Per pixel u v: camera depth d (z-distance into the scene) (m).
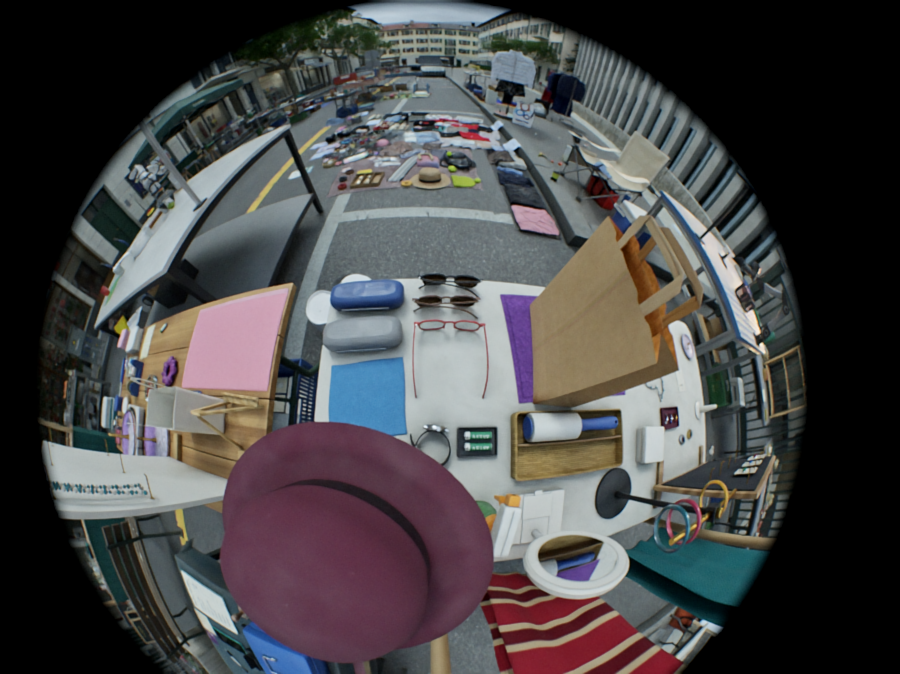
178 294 1.046
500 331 0.463
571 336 0.314
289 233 1.181
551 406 0.427
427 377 0.446
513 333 0.459
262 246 1.175
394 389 0.442
